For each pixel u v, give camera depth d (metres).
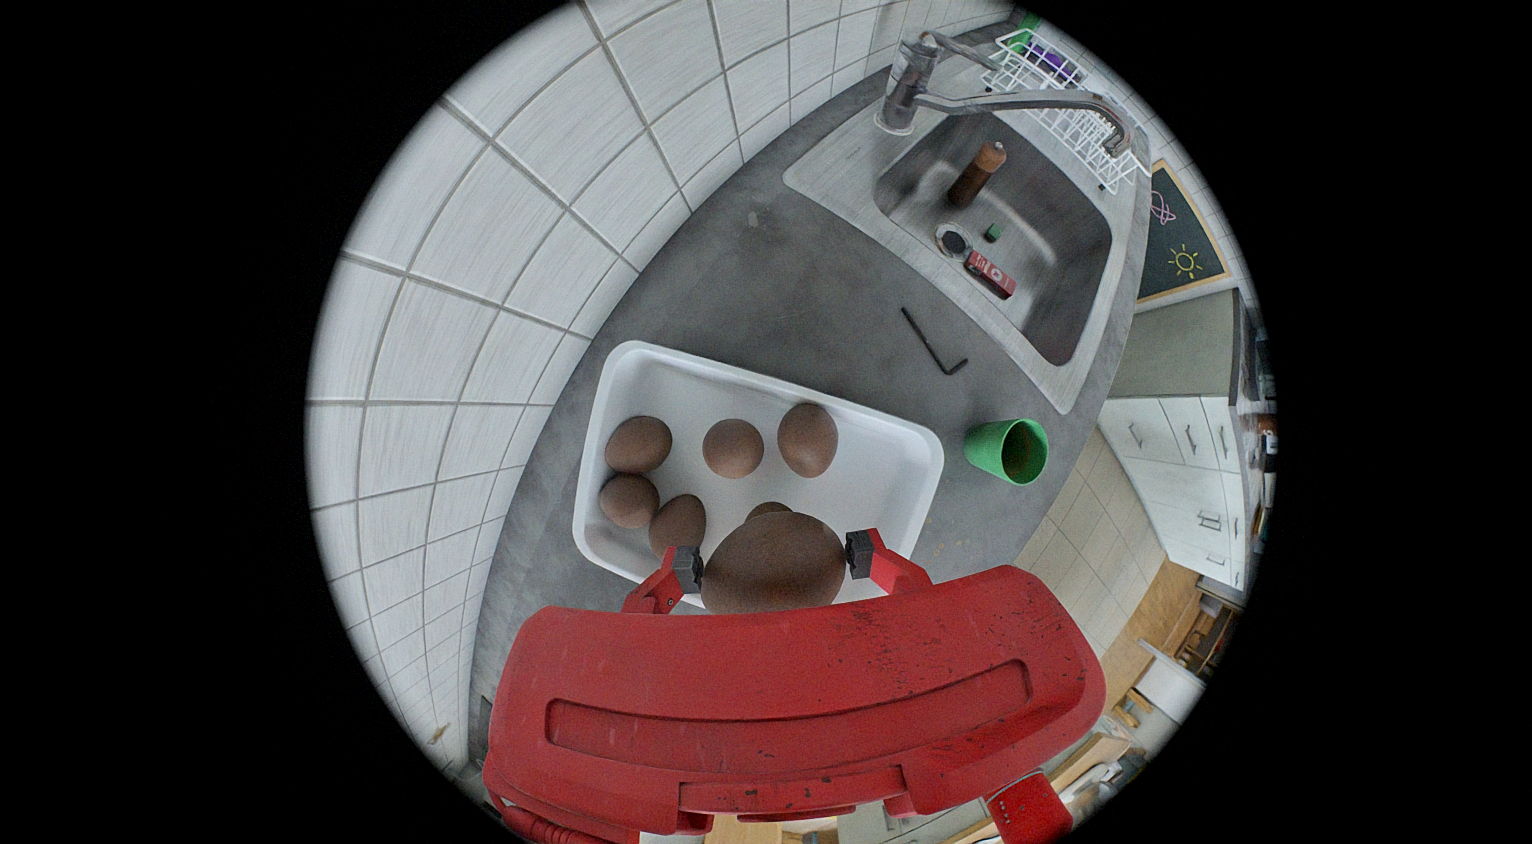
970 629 0.081
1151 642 1.331
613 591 0.360
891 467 0.346
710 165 0.284
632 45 0.097
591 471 0.300
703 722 0.063
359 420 0.091
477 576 0.333
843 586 0.354
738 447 0.272
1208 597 1.198
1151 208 0.493
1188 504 0.779
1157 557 1.281
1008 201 0.469
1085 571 1.284
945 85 0.307
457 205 0.097
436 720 0.239
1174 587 1.298
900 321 0.338
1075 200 0.345
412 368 0.130
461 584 0.294
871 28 0.202
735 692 0.070
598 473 0.312
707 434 0.299
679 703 0.066
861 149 0.322
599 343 0.342
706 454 0.293
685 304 0.339
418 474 0.172
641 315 0.340
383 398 0.110
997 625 0.079
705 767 0.051
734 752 0.055
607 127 0.151
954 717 0.058
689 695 0.068
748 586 0.124
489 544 0.340
